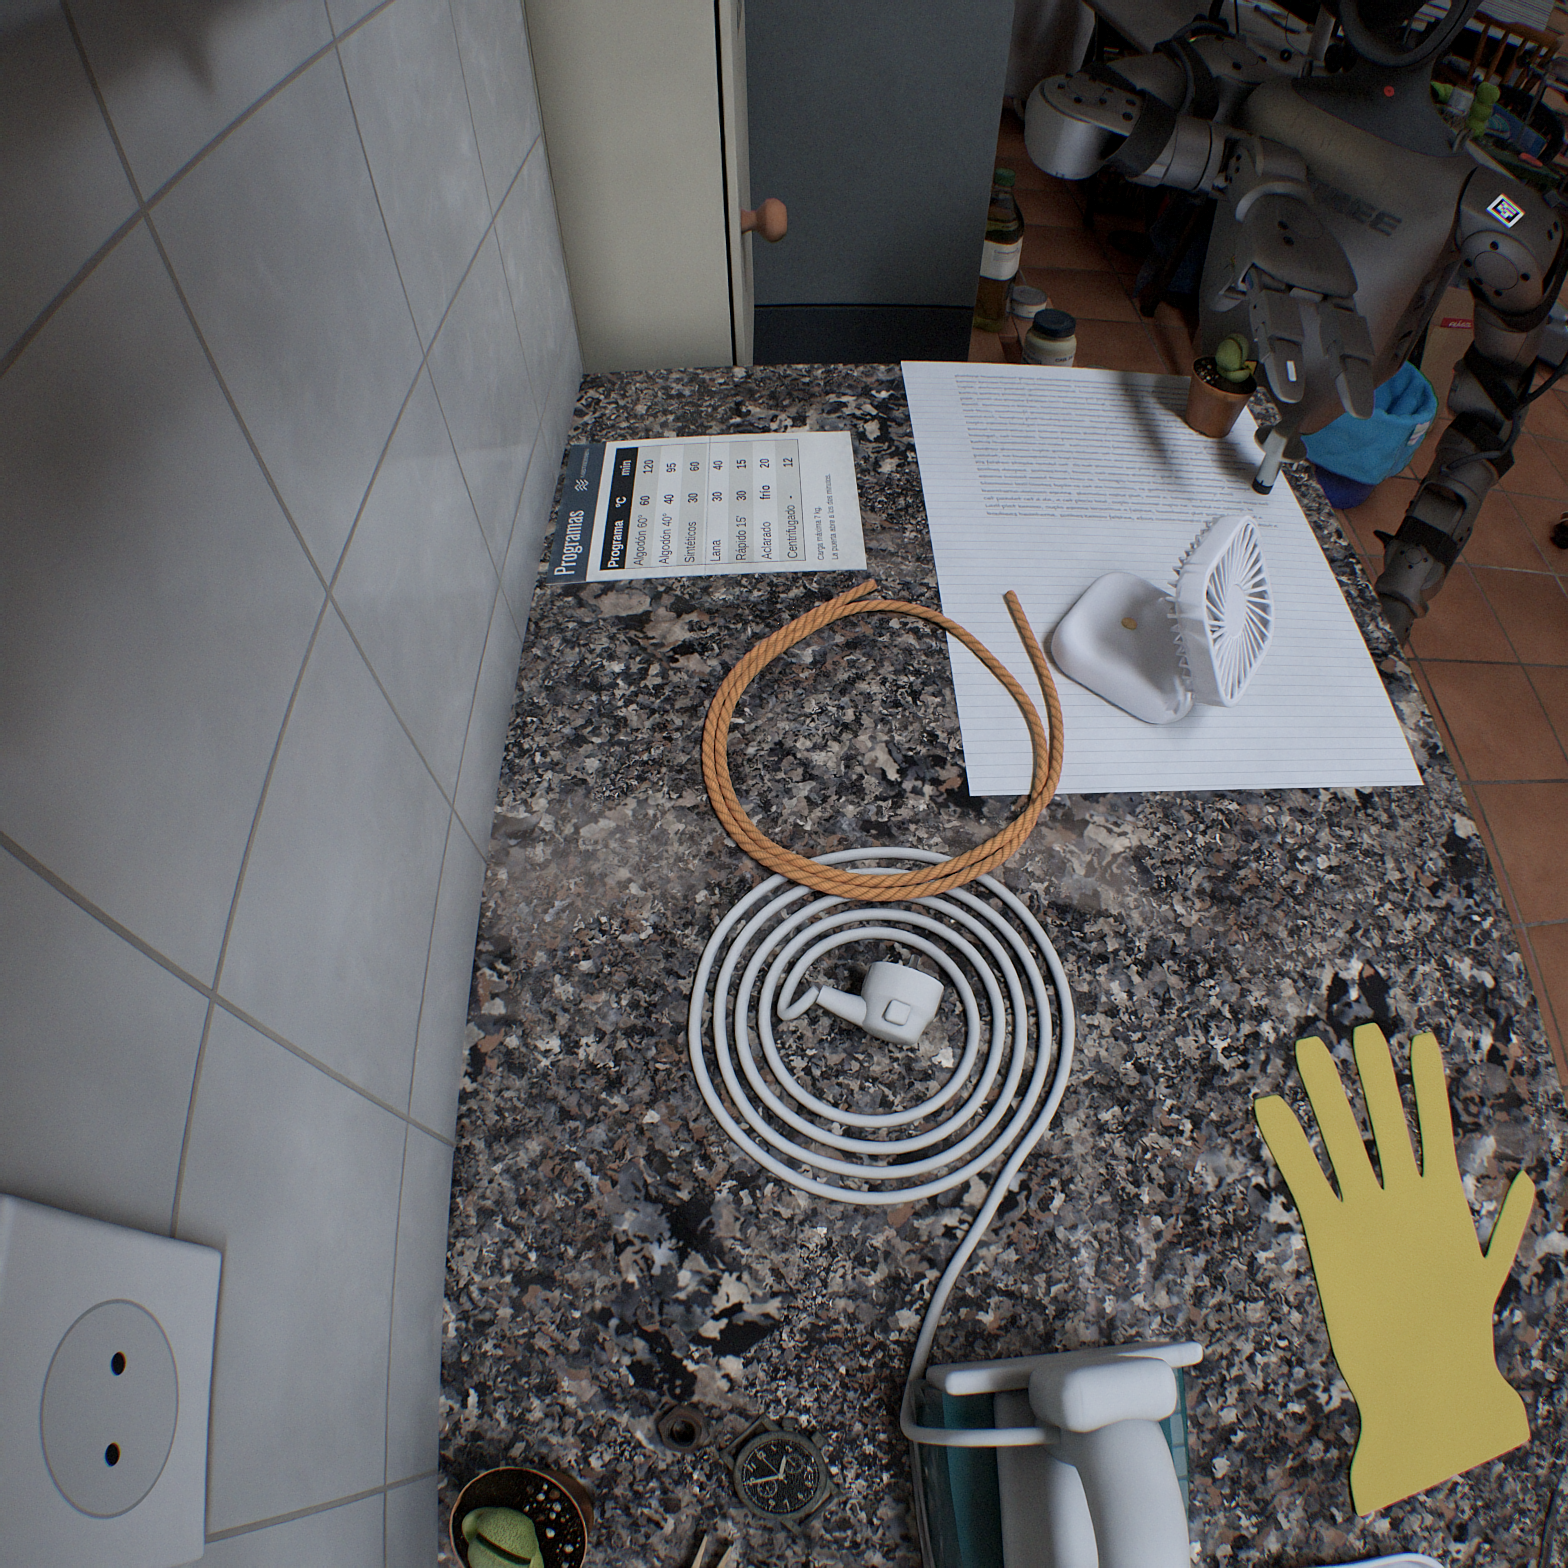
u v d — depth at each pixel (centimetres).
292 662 27.9
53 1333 13.5
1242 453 68.0
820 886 46.9
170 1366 17.0
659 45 50.5
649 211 61.5
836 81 79.9
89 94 14.3
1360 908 47.9
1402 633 72.6
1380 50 49.5
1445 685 170.7
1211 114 61.9
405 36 30.6
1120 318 235.6
